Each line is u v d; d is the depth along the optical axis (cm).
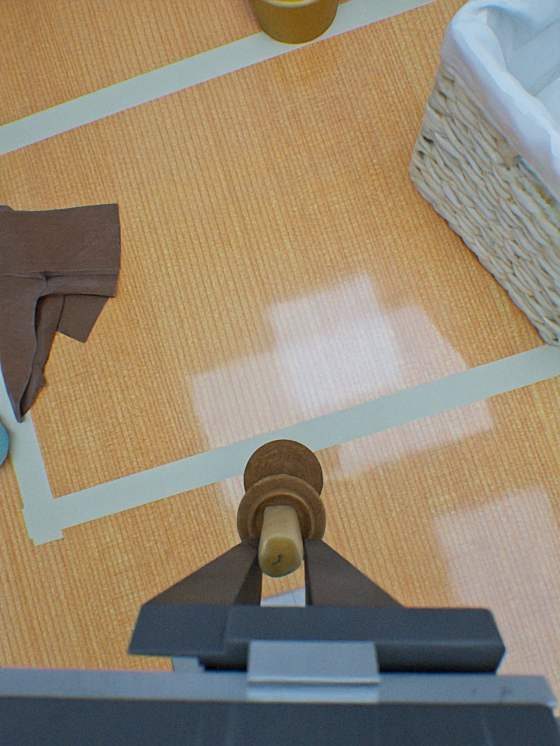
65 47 52.2
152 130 50.9
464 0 49.6
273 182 49.7
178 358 49.1
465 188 40.0
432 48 49.5
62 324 50.0
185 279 49.6
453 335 47.5
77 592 48.3
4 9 53.0
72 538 48.7
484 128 32.9
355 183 49.1
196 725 7.6
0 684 8.1
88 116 51.5
